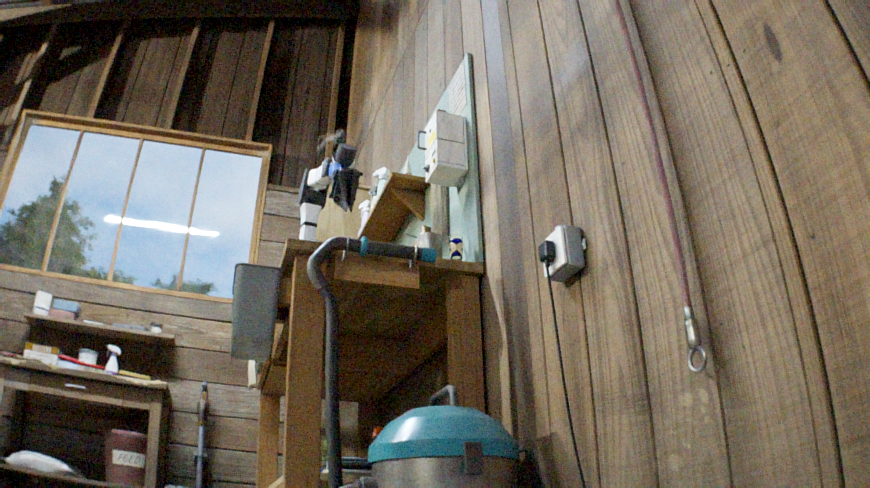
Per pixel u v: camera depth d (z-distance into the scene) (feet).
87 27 14.306
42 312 10.415
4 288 10.603
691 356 2.924
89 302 11.258
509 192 5.501
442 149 6.400
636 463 3.287
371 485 3.787
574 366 4.087
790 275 2.483
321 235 9.915
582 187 4.332
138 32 14.831
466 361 5.382
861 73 2.192
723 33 3.079
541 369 4.510
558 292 4.444
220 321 12.219
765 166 2.708
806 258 2.406
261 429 7.864
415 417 3.917
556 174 4.717
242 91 15.216
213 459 10.894
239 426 11.380
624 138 3.901
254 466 11.133
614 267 3.828
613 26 4.167
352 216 10.271
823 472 2.104
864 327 2.062
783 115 2.617
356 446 8.619
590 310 4.017
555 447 4.136
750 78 2.847
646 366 3.369
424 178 7.628
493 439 3.800
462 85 6.971
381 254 5.273
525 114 5.397
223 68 15.312
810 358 2.301
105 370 10.395
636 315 3.543
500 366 5.181
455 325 5.500
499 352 5.241
